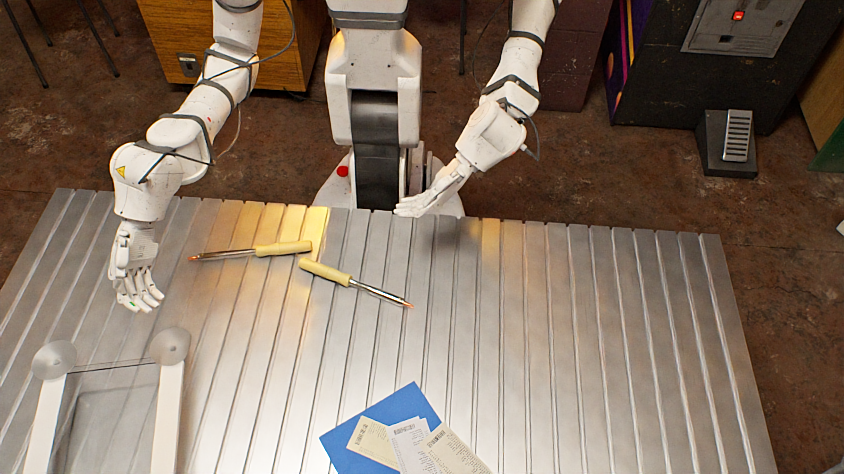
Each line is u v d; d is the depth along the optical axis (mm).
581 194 2491
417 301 1361
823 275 2289
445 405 1227
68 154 2562
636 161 2601
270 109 2738
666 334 1327
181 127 1100
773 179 2558
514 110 1229
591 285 1394
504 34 3078
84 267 1395
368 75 1329
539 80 2642
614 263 1444
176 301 1350
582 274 1410
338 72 1325
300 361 1275
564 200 2472
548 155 2611
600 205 2460
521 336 1317
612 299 1374
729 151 2507
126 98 2761
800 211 2463
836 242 2378
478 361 1283
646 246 1459
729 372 1292
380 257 1426
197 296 1358
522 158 2598
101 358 1270
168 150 1063
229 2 1191
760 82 2479
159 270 1395
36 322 1314
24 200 2419
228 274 1392
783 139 2693
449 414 1229
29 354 1272
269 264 1412
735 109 2594
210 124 1178
